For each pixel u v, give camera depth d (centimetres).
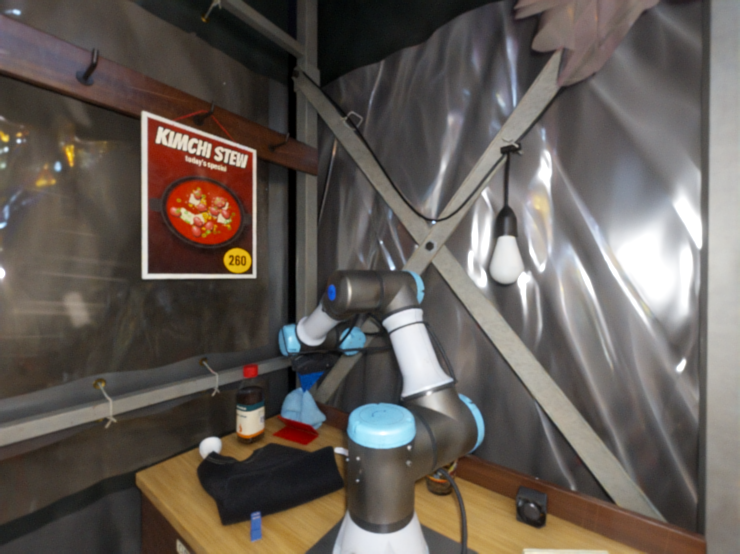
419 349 52.1
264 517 54.4
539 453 95.1
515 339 64.8
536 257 95.4
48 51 55.6
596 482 86.7
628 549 48.2
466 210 68.9
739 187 46.7
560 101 91.5
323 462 64.6
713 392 48.3
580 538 50.2
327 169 327.6
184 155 69.1
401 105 255.1
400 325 53.9
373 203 313.7
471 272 107.4
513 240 59.0
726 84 47.4
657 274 79.1
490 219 103.5
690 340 75.6
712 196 48.3
